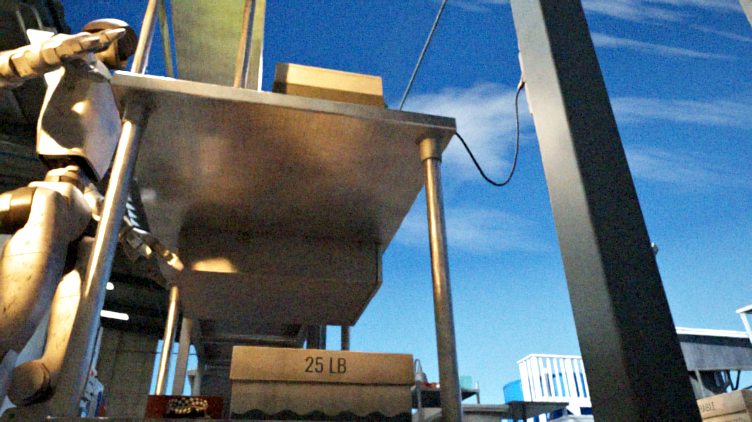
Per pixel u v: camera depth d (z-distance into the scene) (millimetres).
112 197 1010
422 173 1386
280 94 1170
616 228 1184
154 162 1327
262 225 1620
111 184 1025
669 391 1025
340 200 1499
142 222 6023
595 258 1153
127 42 1556
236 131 1225
